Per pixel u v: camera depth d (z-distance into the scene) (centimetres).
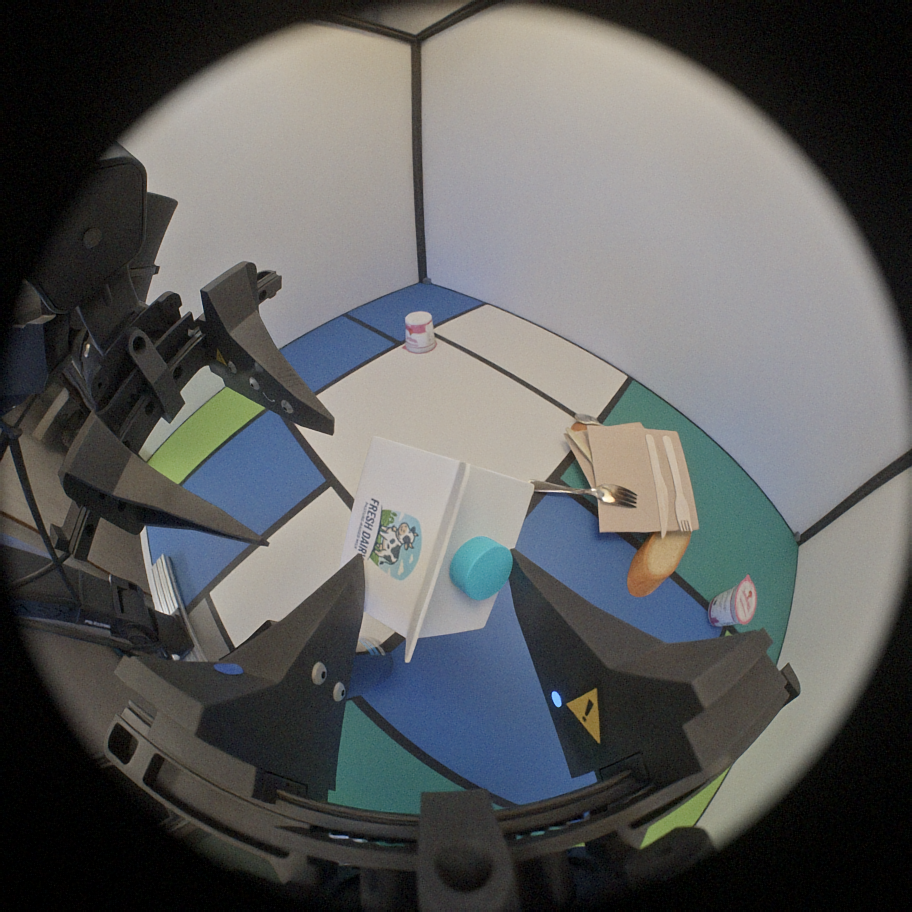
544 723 22.0
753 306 22.5
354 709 22.9
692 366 41.2
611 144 19.1
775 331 20.7
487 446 43.2
